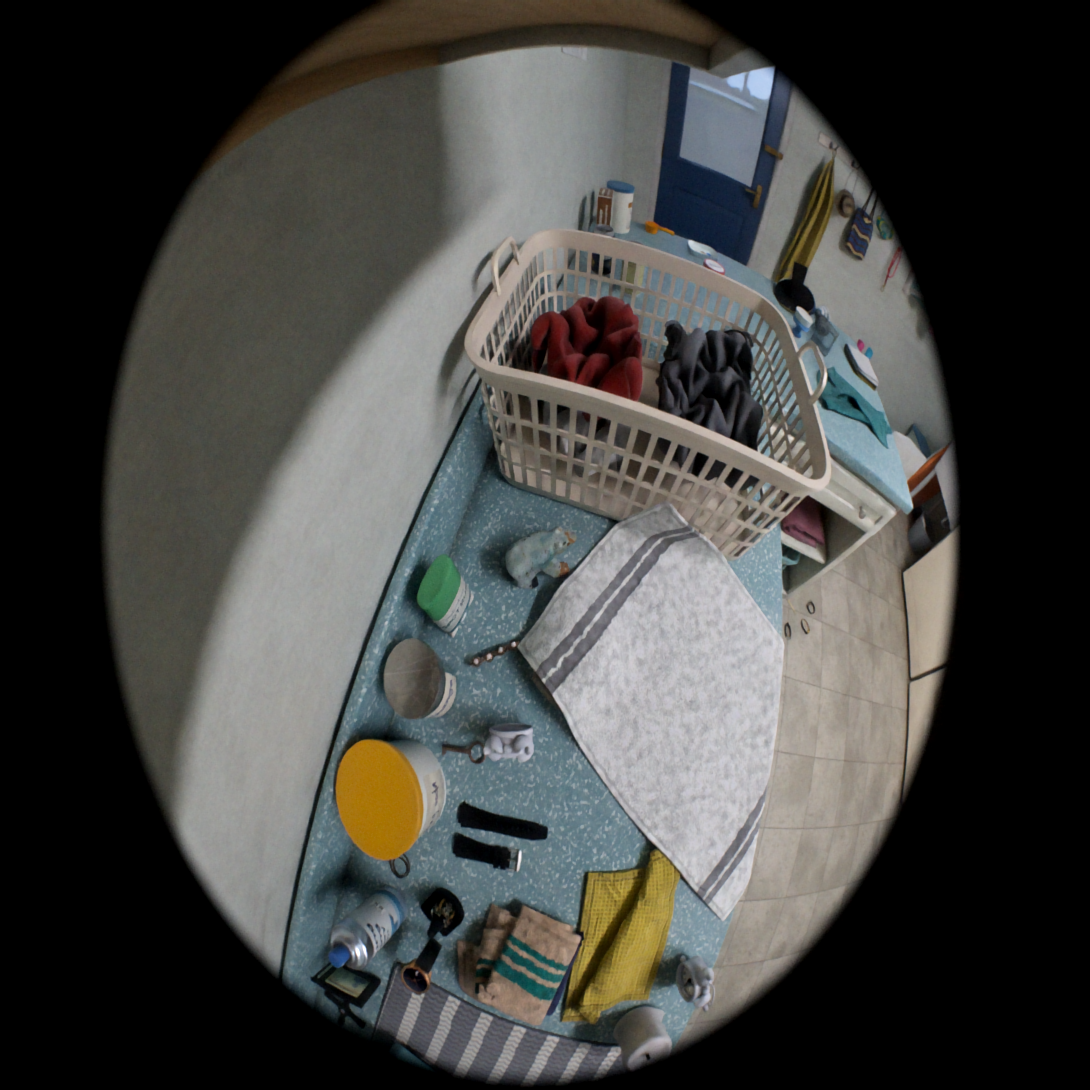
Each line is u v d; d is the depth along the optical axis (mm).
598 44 129
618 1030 176
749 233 1452
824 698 1036
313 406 213
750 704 362
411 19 69
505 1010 185
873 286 1005
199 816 106
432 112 202
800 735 998
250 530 174
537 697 401
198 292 88
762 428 562
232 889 119
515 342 502
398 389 320
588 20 105
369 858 309
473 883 303
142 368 64
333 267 187
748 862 267
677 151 1307
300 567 234
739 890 252
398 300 276
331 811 264
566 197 678
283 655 222
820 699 1040
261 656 195
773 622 407
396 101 159
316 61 64
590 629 395
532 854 319
